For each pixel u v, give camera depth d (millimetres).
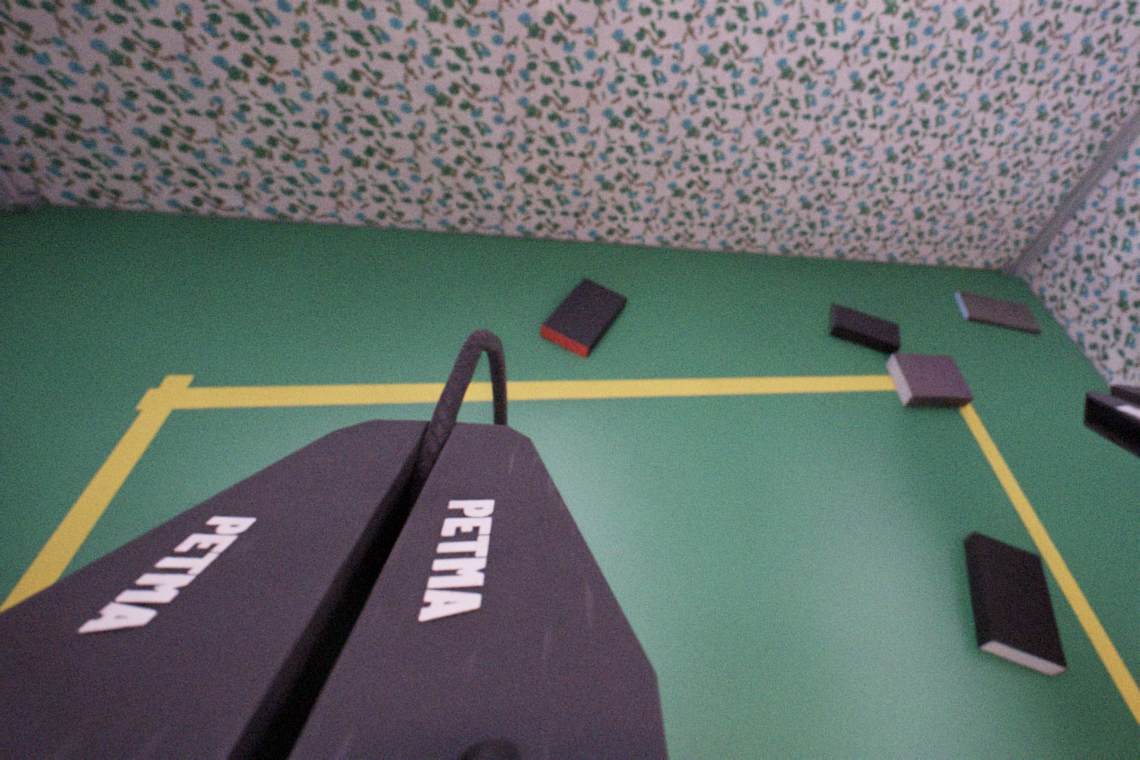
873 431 686
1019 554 576
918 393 718
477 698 55
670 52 660
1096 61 767
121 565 64
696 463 598
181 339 571
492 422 580
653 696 59
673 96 699
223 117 626
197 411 521
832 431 671
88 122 606
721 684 453
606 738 53
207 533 70
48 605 57
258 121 636
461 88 648
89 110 598
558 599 69
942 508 625
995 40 720
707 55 670
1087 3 706
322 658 66
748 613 498
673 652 462
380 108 648
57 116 597
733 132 748
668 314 758
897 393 743
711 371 699
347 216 738
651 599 488
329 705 52
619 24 629
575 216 799
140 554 66
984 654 517
